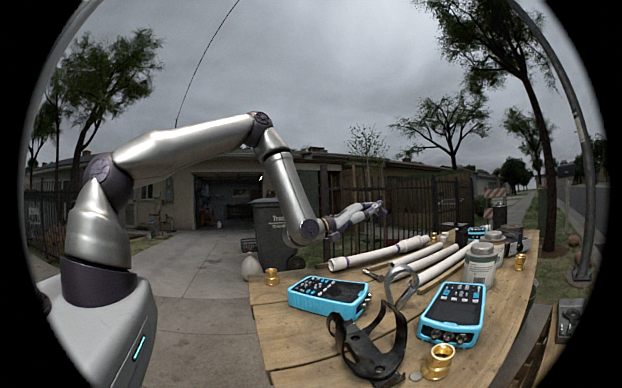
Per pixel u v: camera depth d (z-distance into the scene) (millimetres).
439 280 292
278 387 107
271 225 2254
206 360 643
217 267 2400
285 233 449
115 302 107
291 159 446
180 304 1210
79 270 73
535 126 4203
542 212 1393
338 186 5770
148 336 119
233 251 3409
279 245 2286
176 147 271
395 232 4764
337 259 450
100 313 71
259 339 189
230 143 369
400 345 137
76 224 93
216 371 577
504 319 111
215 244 3930
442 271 327
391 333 186
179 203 5753
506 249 283
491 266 206
